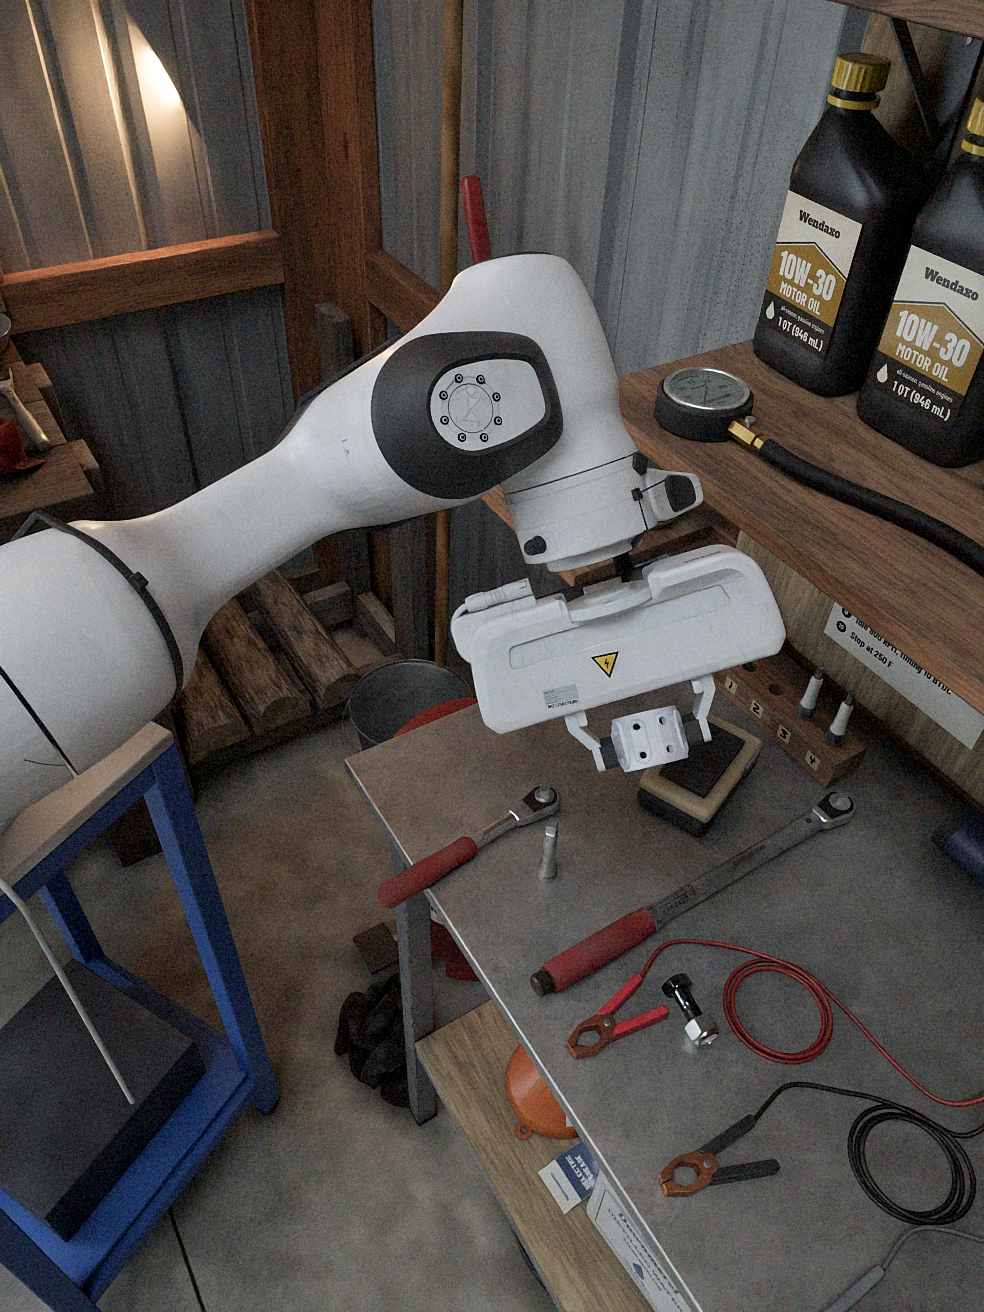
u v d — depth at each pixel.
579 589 0.679
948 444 0.721
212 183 1.681
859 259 0.731
